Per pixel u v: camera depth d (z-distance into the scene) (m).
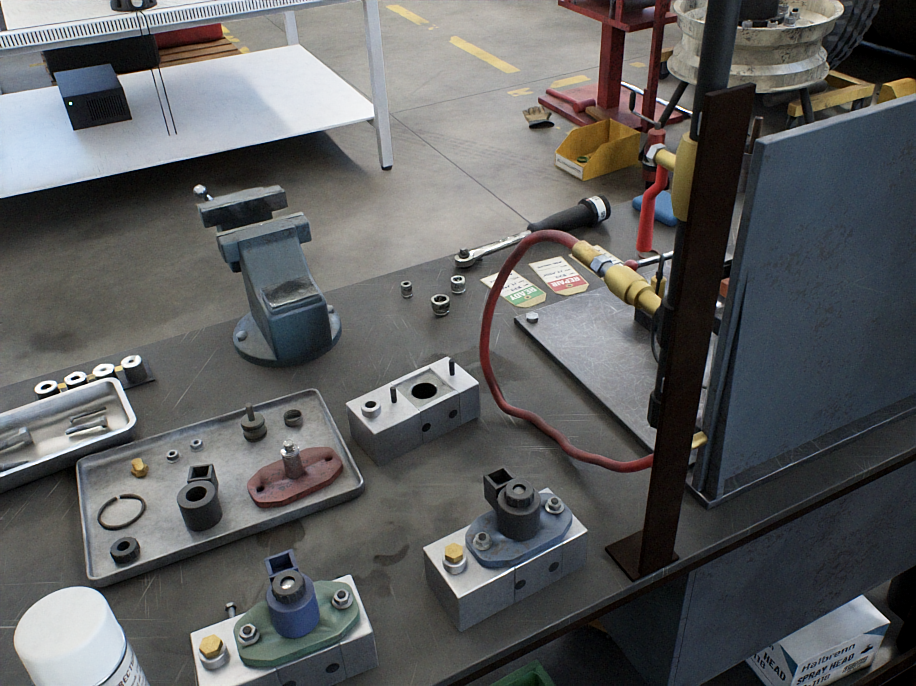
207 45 4.757
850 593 1.294
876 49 4.324
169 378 1.138
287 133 3.387
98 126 3.529
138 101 3.762
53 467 0.981
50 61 4.201
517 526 0.787
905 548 1.301
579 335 1.159
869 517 1.173
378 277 1.331
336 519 0.918
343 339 1.196
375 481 0.963
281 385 1.115
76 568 0.880
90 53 4.262
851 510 1.132
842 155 0.722
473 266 1.346
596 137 3.632
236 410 1.049
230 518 0.921
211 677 0.709
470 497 0.936
